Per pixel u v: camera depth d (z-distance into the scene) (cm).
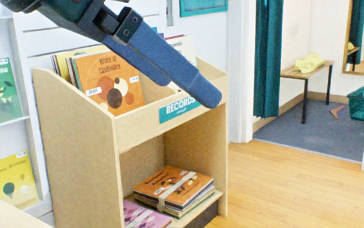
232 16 295.9
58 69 157.4
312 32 414.9
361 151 302.8
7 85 111.1
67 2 22.9
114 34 24.5
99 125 144.4
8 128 114.8
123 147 146.9
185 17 257.8
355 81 403.0
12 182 117.5
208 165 222.1
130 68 172.4
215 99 31.3
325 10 401.3
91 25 24.1
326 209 230.4
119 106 167.3
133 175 220.5
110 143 143.5
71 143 158.1
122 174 213.1
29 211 172.4
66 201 172.3
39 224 73.9
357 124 356.8
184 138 227.3
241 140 326.6
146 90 180.1
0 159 114.2
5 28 109.2
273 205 235.6
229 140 329.0
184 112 174.0
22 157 119.5
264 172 275.3
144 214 194.0
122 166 212.0
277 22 308.2
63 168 166.6
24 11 24.9
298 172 274.0
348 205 233.8
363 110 358.5
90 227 166.6
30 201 122.4
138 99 176.1
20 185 119.5
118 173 146.9
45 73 155.3
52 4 22.6
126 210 197.9
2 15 107.9
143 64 35.2
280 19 308.2
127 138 147.6
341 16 394.0
